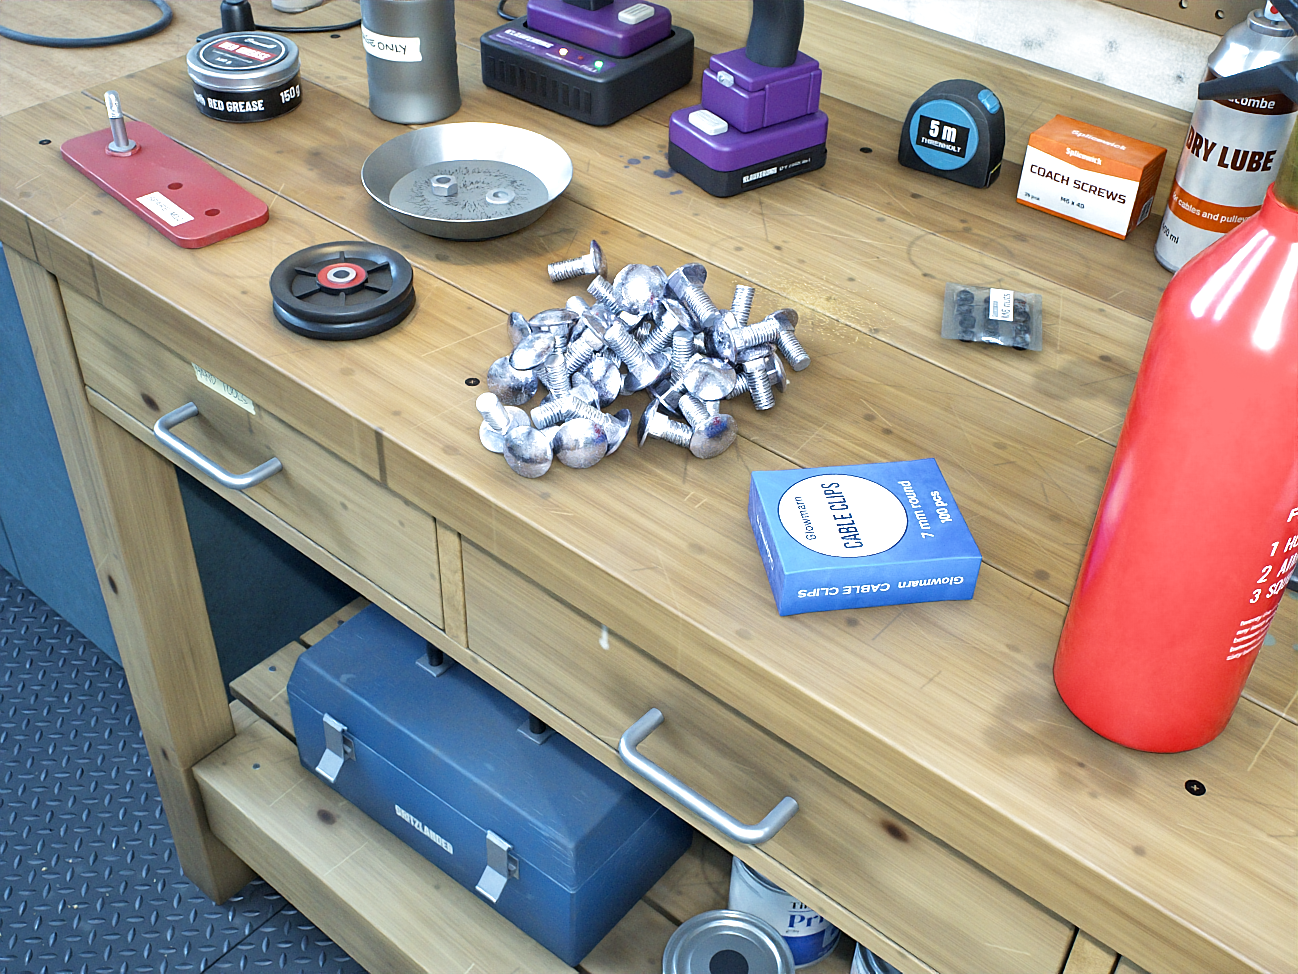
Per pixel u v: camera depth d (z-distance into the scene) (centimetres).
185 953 158.1
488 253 98.7
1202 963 59.7
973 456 82.8
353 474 94.7
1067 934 69.6
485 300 94.2
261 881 165.4
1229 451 54.8
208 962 157.3
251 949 158.7
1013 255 100.4
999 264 99.4
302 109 115.0
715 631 71.4
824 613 72.6
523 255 98.6
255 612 169.1
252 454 103.1
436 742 131.1
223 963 157.2
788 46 102.8
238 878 162.9
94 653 192.0
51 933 159.5
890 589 72.2
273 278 91.5
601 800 126.5
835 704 67.9
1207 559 58.0
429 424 83.7
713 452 80.8
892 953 80.1
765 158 105.3
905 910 77.3
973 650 70.9
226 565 162.0
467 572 91.0
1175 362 54.9
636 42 114.3
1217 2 95.8
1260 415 53.4
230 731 150.7
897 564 71.3
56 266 101.8
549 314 84.2
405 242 99.5
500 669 94.2
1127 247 101.7
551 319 83.8
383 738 134.1
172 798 154.3
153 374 107.7
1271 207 52.1
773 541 72.4
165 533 131.6
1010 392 87.7
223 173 106.4
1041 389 88.1
